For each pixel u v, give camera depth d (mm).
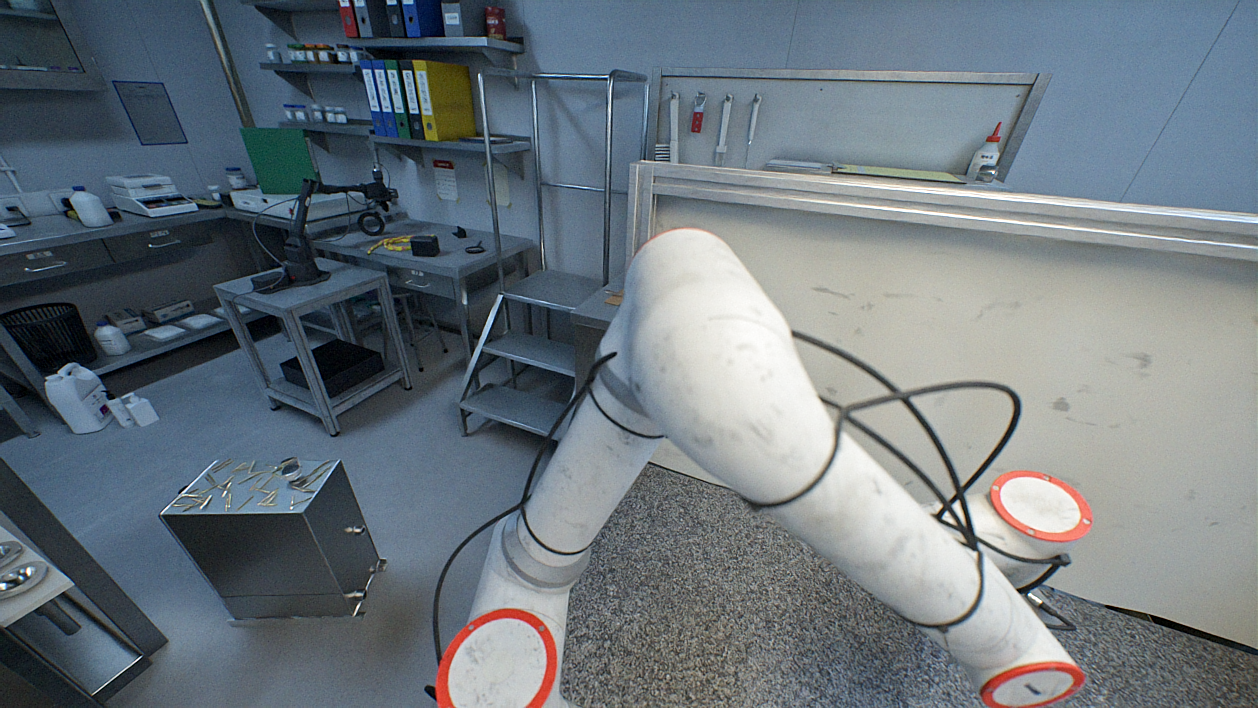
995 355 652
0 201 2032
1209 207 1397
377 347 2820
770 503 270
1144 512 664
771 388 247
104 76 2314
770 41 1645
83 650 852
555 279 2309
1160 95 1333
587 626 691
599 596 733
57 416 2048
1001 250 589
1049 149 1481
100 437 2014
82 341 2220
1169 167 1392
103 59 2298
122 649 856
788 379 253
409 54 2249
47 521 1004
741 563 797
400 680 1229
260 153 2279
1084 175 1476
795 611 724
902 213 568
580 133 2086
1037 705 391
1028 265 587
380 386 2240
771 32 1632
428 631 1344
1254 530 633
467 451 2030
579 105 2029
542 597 510
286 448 2000
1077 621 729
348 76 2456
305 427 2129
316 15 2360
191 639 1299
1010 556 440
